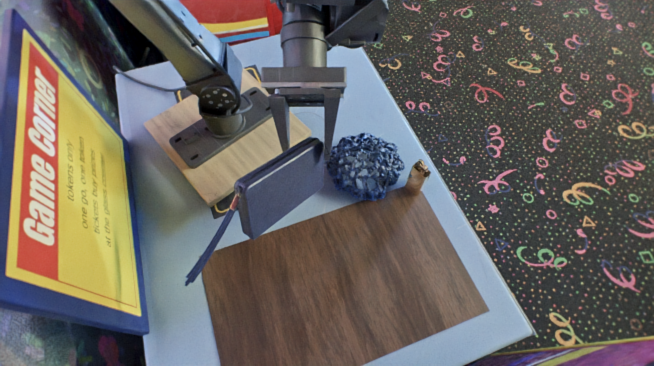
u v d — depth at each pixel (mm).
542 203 1556
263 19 848
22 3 810
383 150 559
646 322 1317
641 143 1713
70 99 456
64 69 467
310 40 408
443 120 1781
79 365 513
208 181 565
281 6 418
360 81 692
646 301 1353
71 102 456
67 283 331
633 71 1949
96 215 426
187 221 548
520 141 1718
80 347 528
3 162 300
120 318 406
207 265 513
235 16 816
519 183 1605
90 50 956
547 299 1357
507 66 1967
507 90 1880
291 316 479
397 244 529
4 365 451
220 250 524
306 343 463
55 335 487
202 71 464
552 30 2115
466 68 1960
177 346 462
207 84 483
